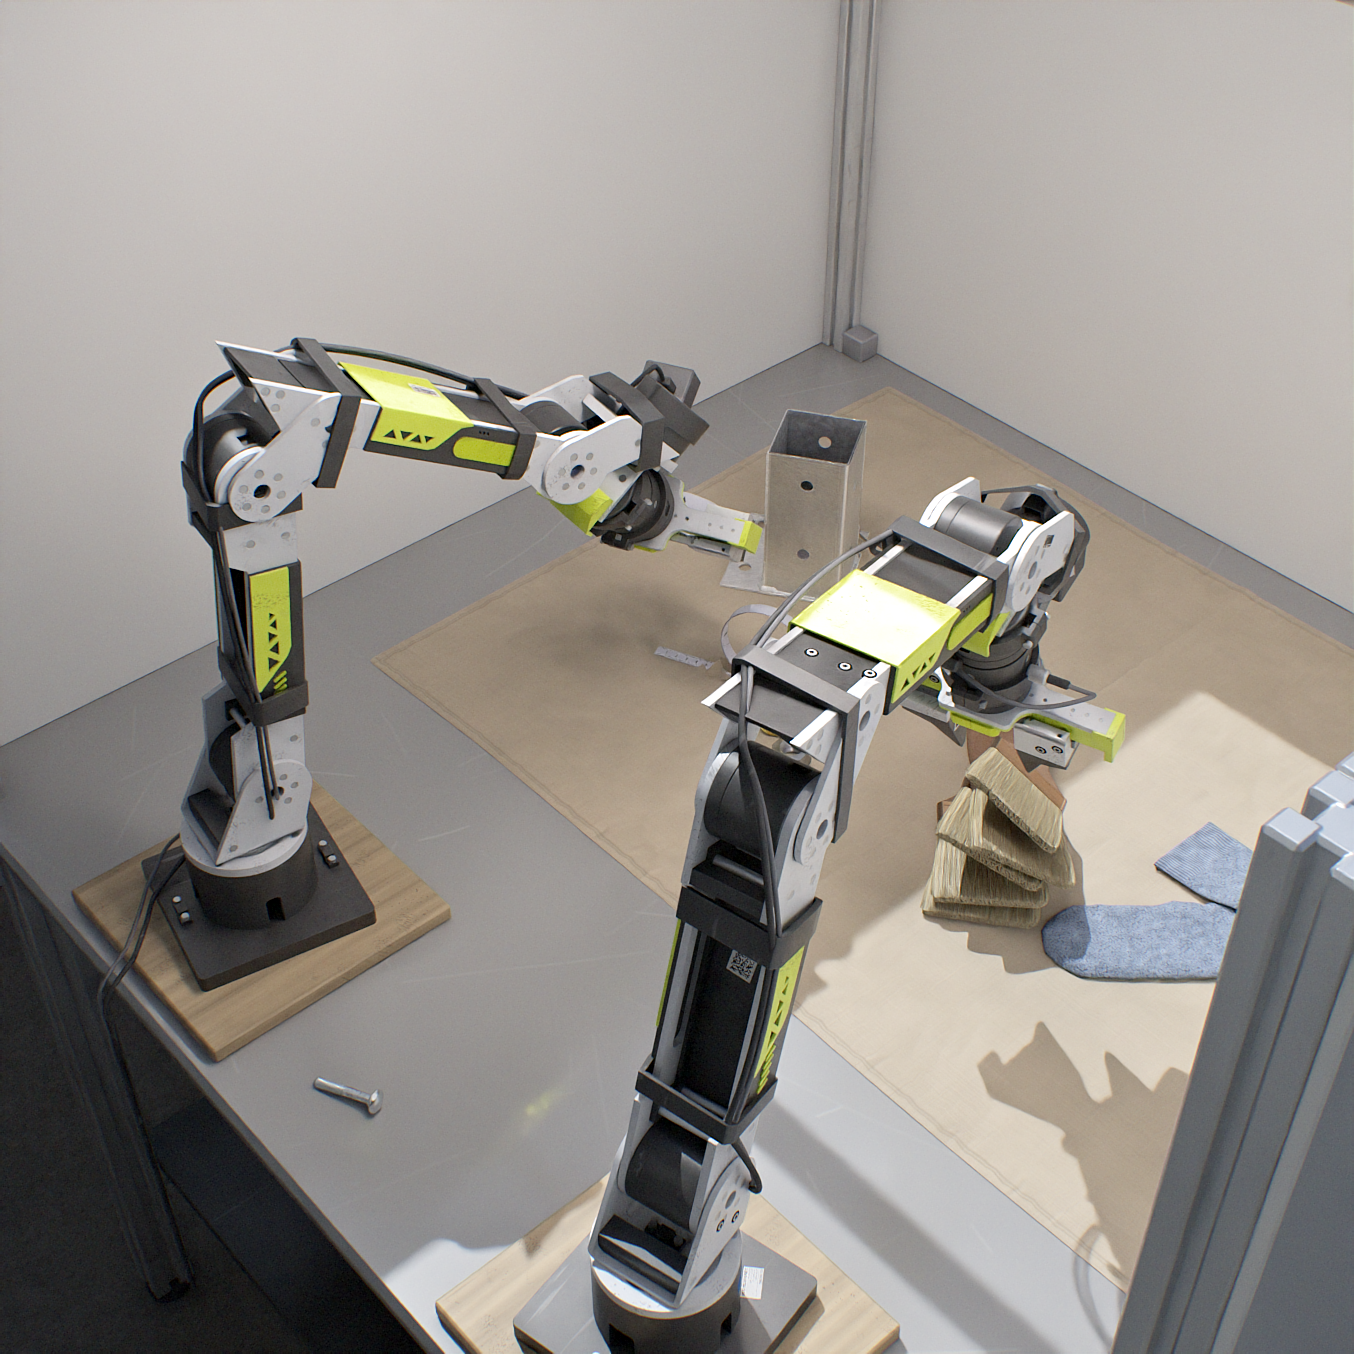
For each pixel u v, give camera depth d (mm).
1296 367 1710
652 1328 1155
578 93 1721
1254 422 1774
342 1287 1895
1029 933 1492
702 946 1112
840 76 1936
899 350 2102
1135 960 1460
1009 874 1471
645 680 1717
